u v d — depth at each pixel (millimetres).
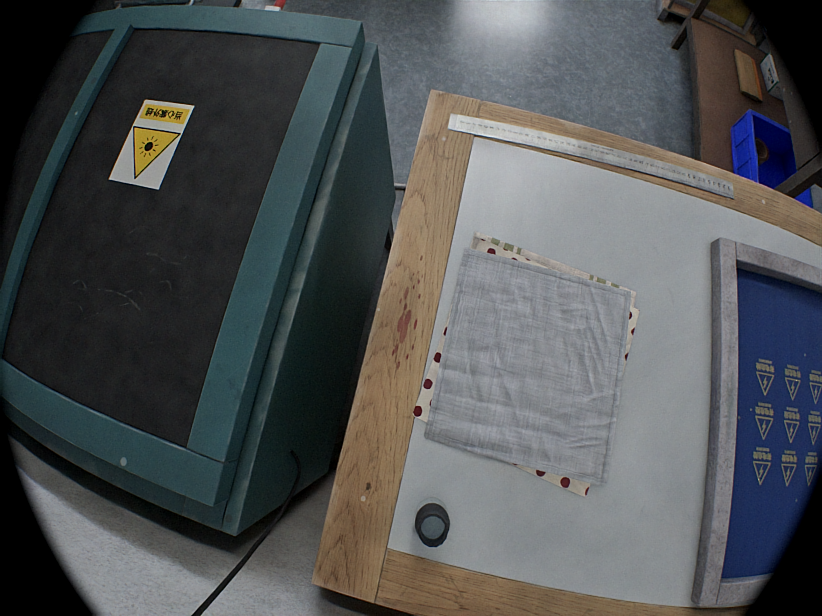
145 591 381
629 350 533
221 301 524
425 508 460
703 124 1402
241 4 1806
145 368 504
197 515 505
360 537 483
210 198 559
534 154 601
